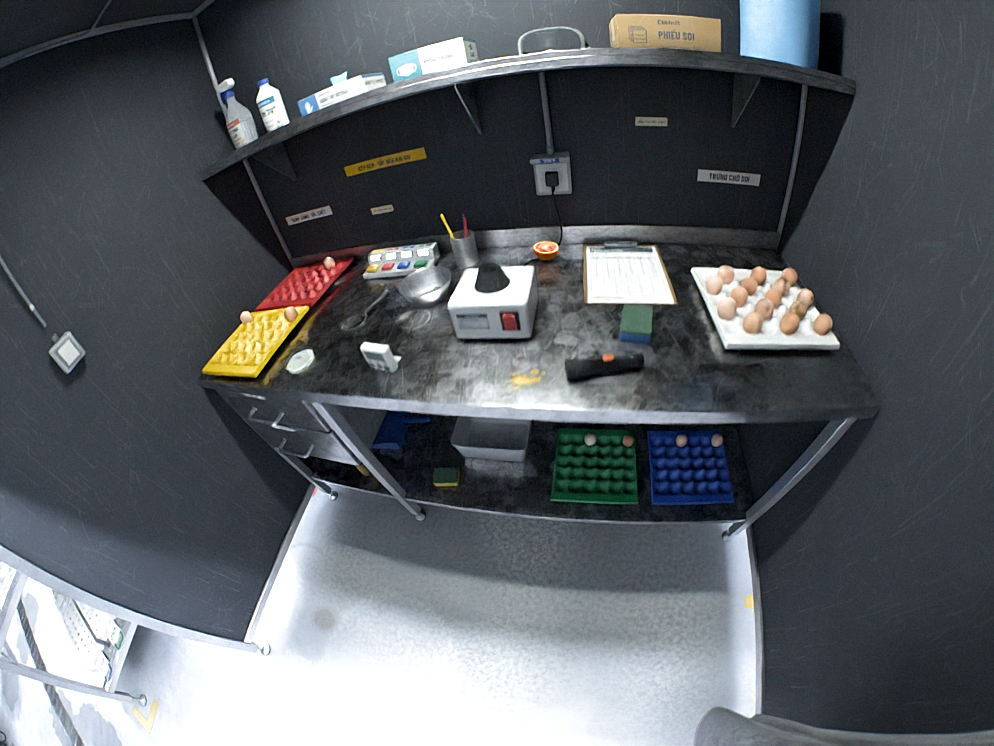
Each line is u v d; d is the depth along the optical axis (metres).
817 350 0.580
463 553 1.253
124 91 0.460
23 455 0.315
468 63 0.613
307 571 1.234
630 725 0.689
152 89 0.544
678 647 0.850
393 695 0.852
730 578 0.972
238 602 0.902
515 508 1.147
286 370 0.822
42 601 0.803
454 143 0.893
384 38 0.682
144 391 0.696
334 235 1.184
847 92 0.389
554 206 0.985
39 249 0.356
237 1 0.553
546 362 0.696
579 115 0.780
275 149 0.904
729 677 0.717
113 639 0.660
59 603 0.698
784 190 0.762
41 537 0.313
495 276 0.707
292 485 1.294
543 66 0.550
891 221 0.390
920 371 0.346
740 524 0.973
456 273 1.020
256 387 0.797
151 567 0.616
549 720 0.752
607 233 0.998
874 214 0.435
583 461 1.213
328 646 0.990
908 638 0.218
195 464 0.854
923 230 0.311
